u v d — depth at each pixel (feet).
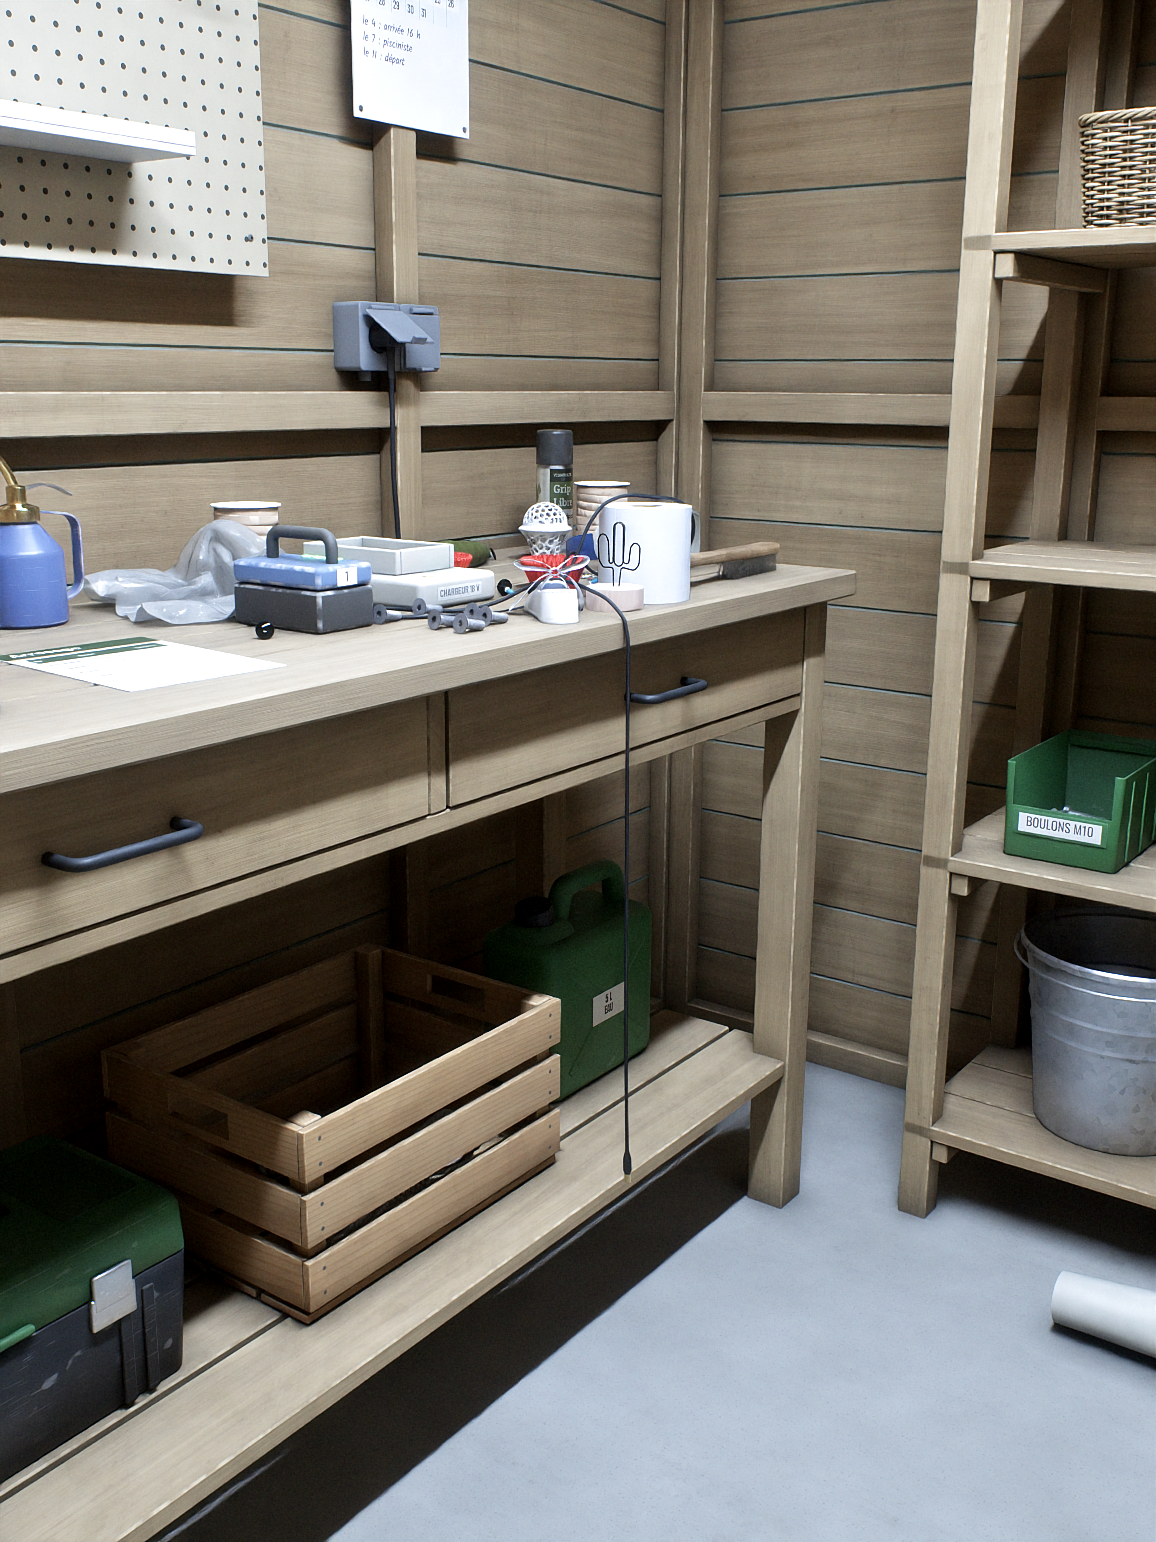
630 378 7.891
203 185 5.313
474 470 7.002
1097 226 5.788
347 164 6.092
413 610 4.990
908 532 7.591
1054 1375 5.770
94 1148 5.806
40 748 3.265
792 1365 5.817
